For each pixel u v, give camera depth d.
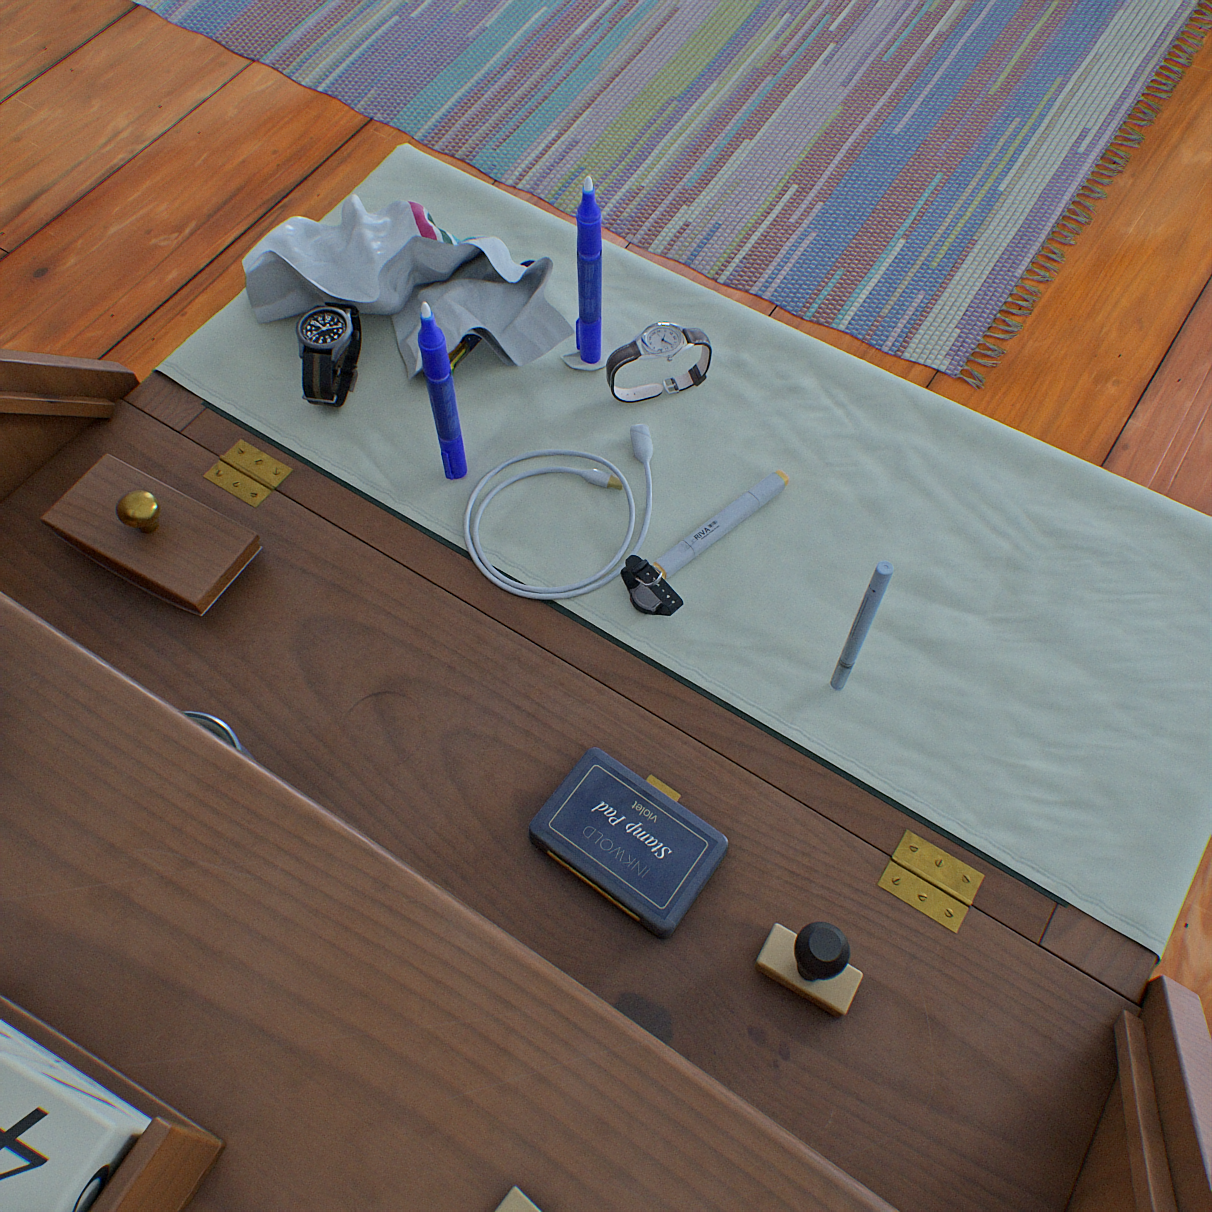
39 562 0.762
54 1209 0.275
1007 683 0.714
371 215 0.879
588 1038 0.348
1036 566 0.756
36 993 0.356
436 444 0.808
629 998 0.623
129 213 2.007
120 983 0.357
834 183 2.033
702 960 0.633
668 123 2.113
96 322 1.884
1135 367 1.828
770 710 0.705
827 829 0.669
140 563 0.725
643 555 0.762
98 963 0.360
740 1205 0.326
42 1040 0.344
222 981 0.357
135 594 0.750
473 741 0.697
